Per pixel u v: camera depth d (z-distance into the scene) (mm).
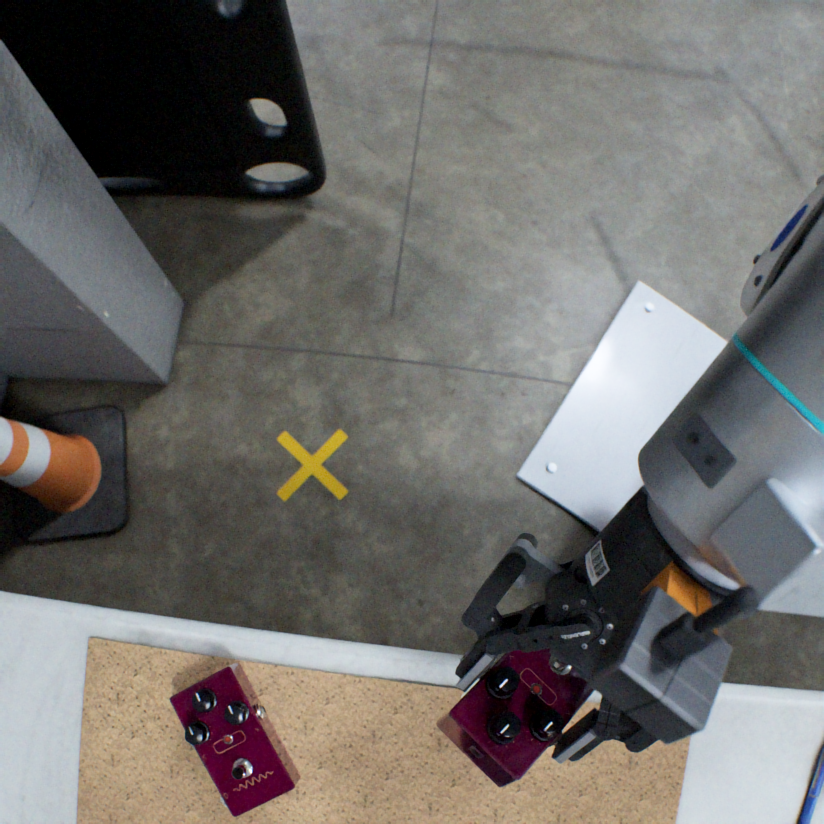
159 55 823
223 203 1313
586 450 1280
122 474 1269
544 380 1297
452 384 1297
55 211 761
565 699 399
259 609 1281
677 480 256
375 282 1305
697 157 1319
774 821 535
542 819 531
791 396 213
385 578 1283
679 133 1321
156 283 1140
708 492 245
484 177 1315
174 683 535
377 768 533
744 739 538
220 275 1306
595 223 1311
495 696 388
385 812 531
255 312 1303
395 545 1286
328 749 533
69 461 1164
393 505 1288
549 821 531
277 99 918
